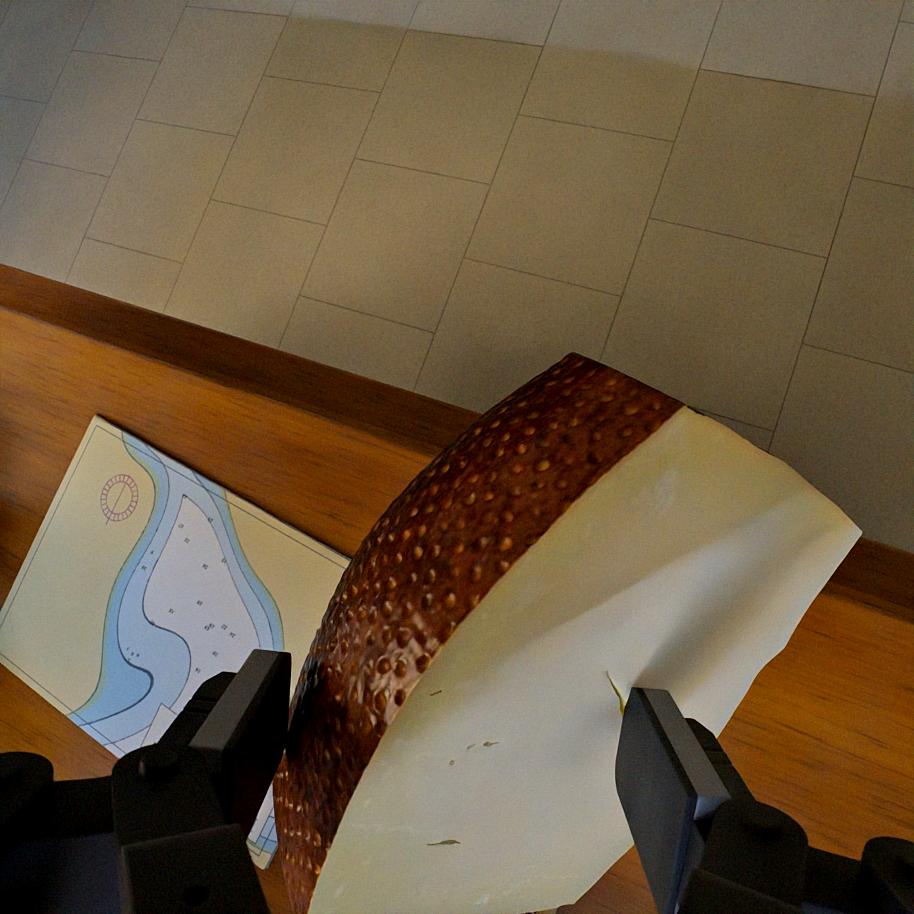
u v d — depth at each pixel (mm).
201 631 509
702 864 85
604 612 119
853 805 384
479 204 1340
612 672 130
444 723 111
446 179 1369
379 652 112
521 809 137
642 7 1319
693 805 101
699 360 1178
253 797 116
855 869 94
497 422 128
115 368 579
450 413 801
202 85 1590
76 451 575
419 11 1459
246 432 533
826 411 1109
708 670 149
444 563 111
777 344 1147
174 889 67
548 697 123
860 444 1087
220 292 1471
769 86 1224
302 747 129
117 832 80
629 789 129
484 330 1293
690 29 1284
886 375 1093
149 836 80
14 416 601
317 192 1447
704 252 1206
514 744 124
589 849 160
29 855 84
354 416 833
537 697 121
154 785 89
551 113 1332
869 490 1072
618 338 1222
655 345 1203
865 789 384
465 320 1307
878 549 658
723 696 158
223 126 1550
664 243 1228
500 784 128
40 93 1742
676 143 1253
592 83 1319
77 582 547
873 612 398
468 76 1397
